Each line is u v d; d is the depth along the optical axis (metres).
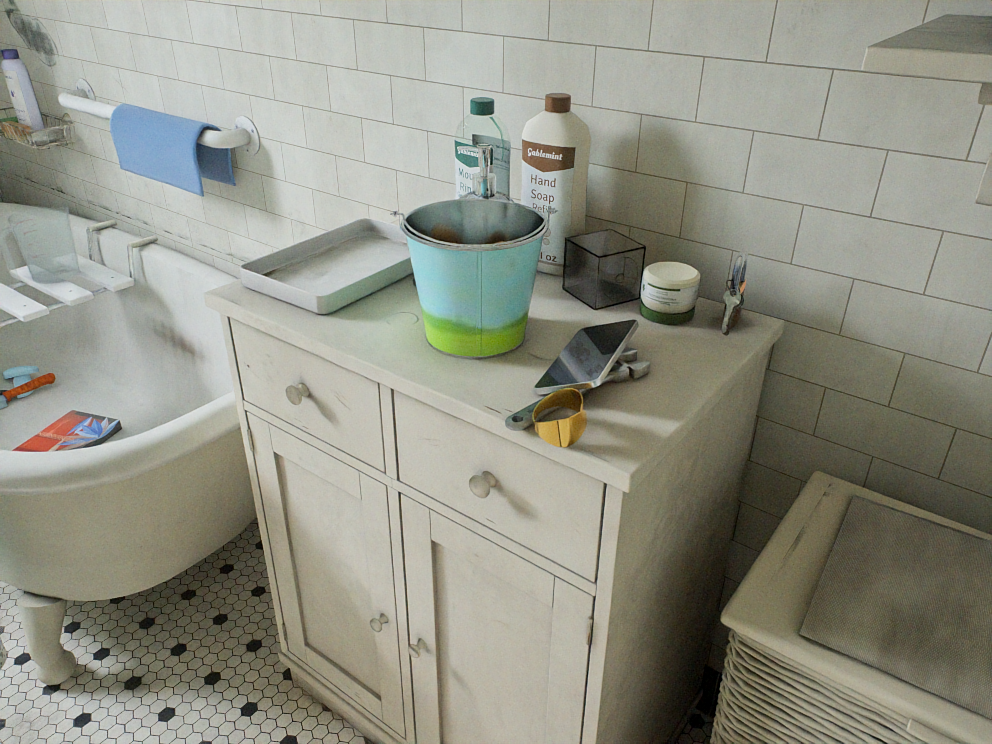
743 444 1.080
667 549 0.936
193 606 1.624
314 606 1.288
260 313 1.012
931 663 0.751
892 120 0.871
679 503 0.917
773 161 0.966
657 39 0.994
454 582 1.007
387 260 1.162
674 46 0.985
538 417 0.793
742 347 0.940
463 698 1.109
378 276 1.063
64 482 1.120
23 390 2.027
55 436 1.838
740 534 1.224
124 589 1.384
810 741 0.833
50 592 1.381
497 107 1.184
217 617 1.599
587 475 0.773
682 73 0.992
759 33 0.919
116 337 2.064
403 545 1.039
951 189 0.863
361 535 1.104
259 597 1.645
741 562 1.245
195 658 1.512
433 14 1.189
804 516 0.946
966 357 0.922
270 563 1.308
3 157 2.333
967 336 0.912
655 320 0.993
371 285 1.056
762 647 0.808
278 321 0.992
